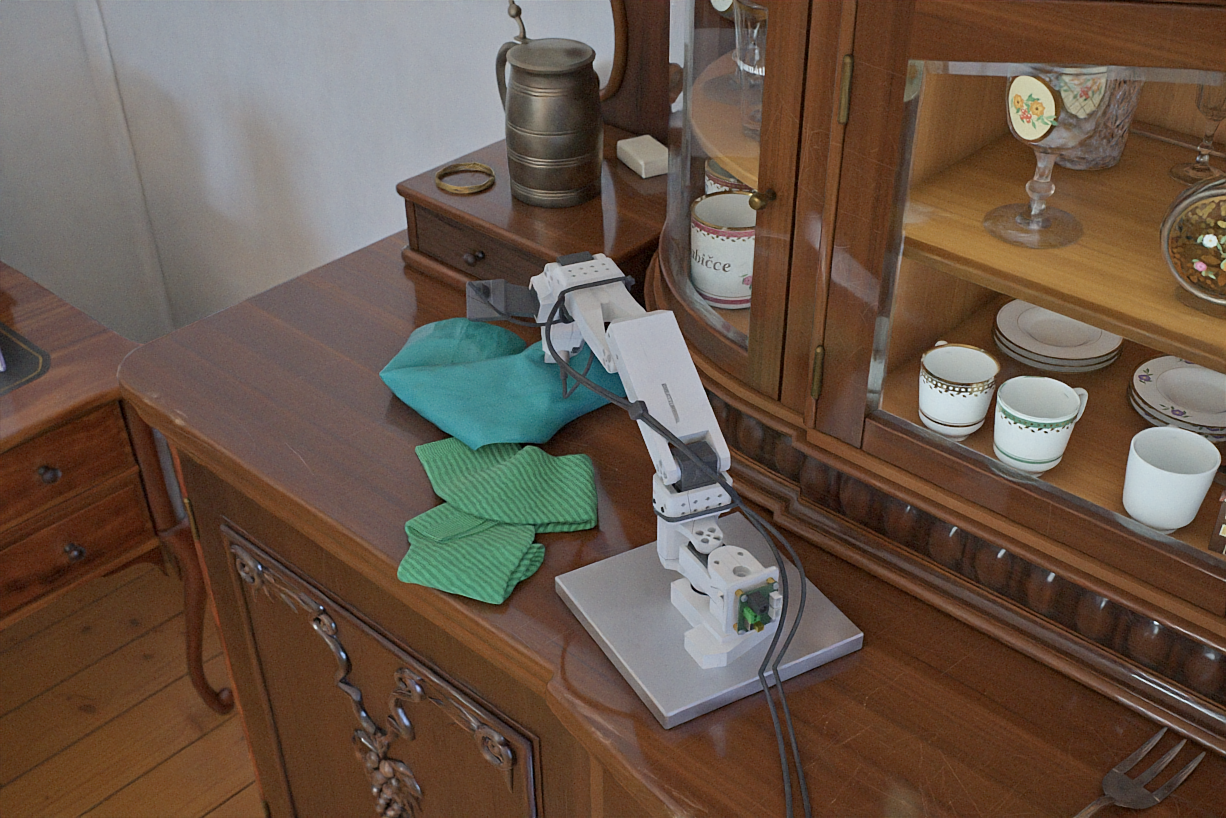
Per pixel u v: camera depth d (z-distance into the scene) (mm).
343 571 1332
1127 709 1039
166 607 2630
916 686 1060
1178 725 1011
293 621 1466
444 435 1334
